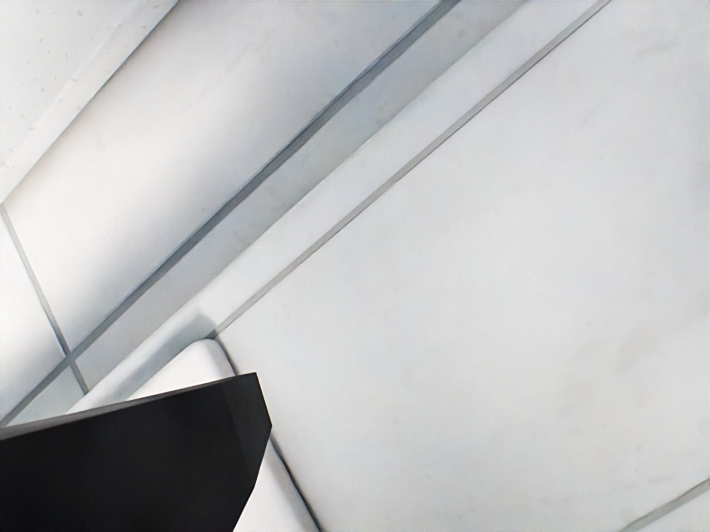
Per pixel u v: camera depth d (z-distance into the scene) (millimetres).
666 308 199
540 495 214
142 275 343
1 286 383
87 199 356
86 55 330
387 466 235
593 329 207
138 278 344
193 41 327
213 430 158
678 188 197
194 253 330
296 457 248
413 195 229
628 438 204
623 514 205
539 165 212
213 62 323
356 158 237
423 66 283
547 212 212
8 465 116
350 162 238
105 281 352
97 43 327
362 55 293
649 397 201
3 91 353
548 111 211
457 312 224
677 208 197
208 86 325
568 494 211
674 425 199
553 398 212
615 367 205
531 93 213
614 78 203
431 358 228
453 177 223
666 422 200
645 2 199
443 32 279
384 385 234
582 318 208
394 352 233
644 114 200
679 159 197
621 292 204
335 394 242
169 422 147
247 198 317
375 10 291
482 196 220
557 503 212
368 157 235
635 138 201
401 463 233
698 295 195
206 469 155
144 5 318
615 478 205
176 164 333
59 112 344
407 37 286
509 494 218
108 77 341
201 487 153
